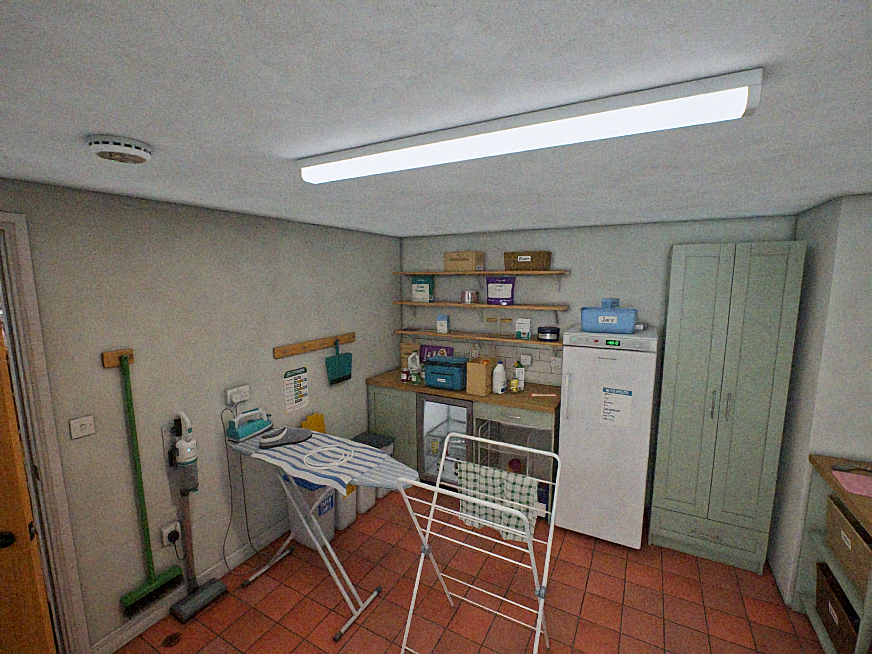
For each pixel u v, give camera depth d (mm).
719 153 1210
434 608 2147
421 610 2134
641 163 1323
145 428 1967
